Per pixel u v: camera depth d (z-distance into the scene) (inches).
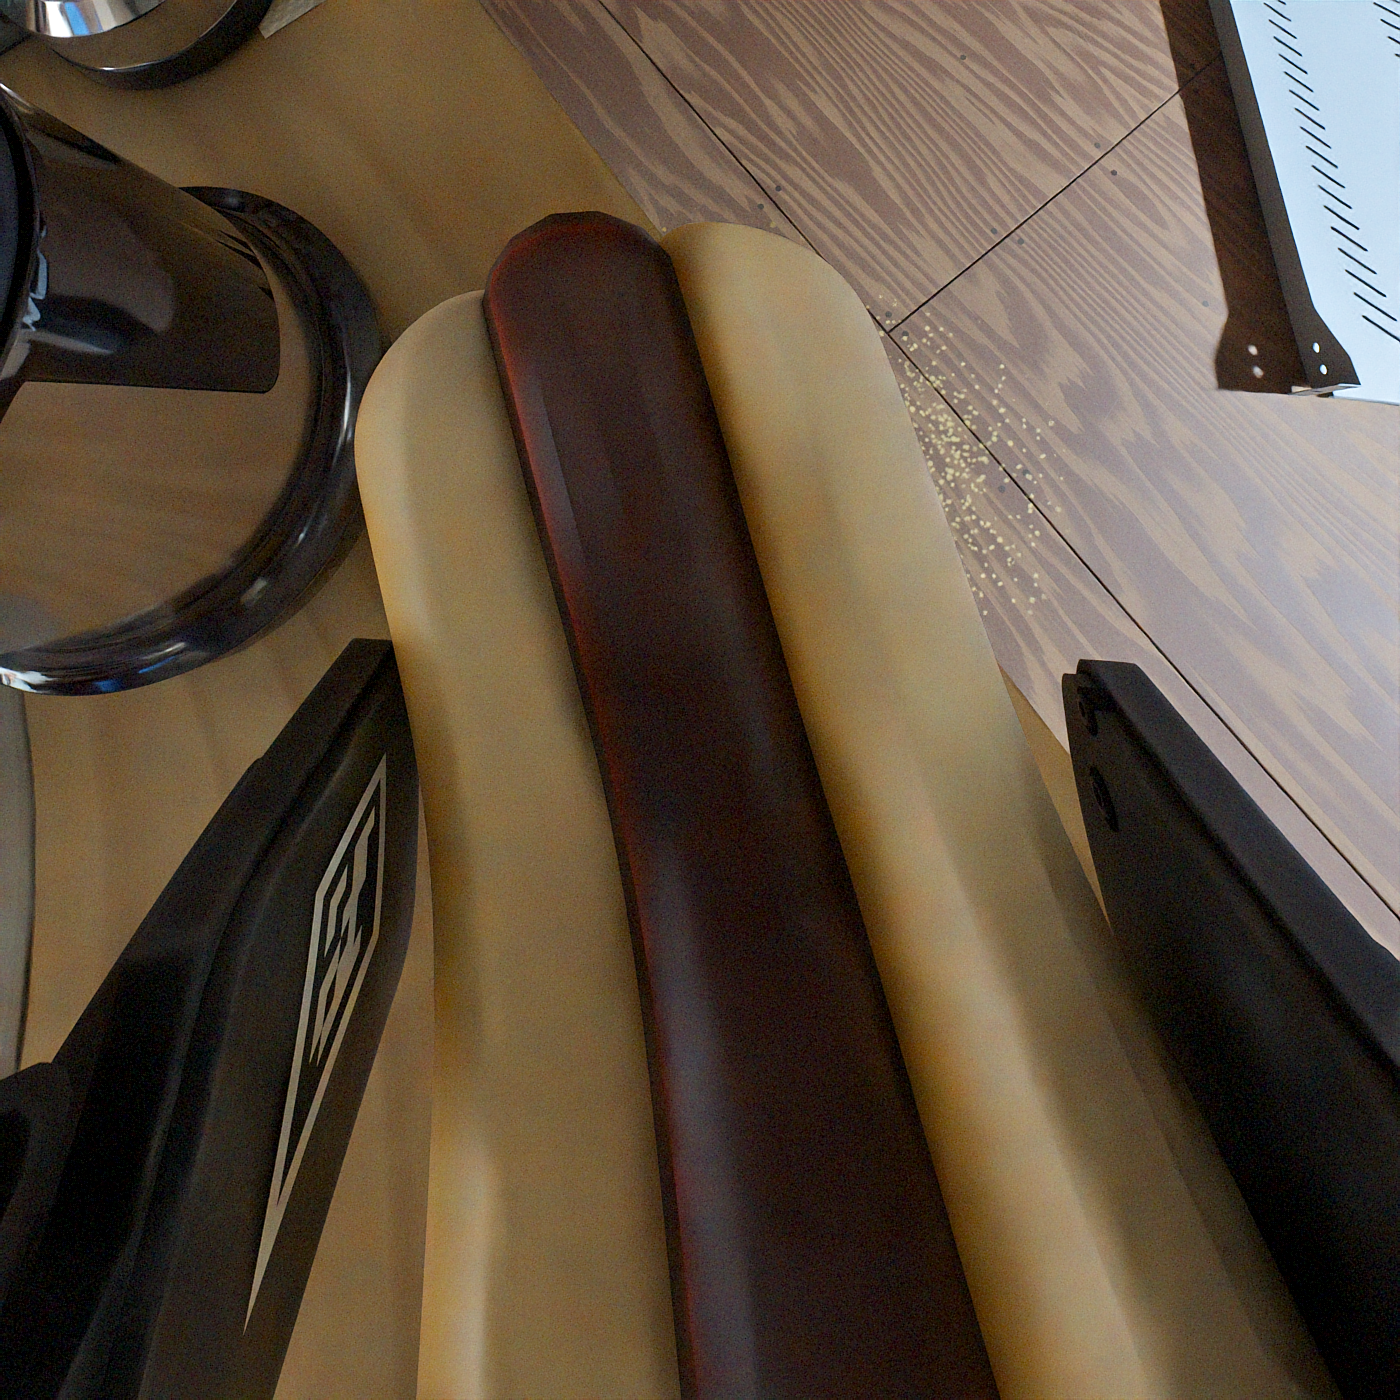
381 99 14.55
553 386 3.85
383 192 13.84
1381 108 44.22
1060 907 3.22
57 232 6.43
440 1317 3.24
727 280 3.91
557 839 3.50
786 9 50.52
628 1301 3.25
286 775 3.20
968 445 39.97
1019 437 39.88
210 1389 3.00
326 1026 3.31
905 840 3.26
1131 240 43.14
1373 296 40.48
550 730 3.64
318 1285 9.47
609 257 3.95
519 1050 3.24
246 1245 3.05
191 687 11.12
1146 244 42.98
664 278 4.08
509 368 3.97
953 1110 3.20
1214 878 3.01
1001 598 37.17
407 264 13.31
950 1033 3.18
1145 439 39.25
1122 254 42.90
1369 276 40.85
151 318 7.34
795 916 3.26
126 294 7.08
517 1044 3.24
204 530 8.48
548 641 3.80
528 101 14.28
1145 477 38.58
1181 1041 3.53
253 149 14.38
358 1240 9.49
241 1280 3.06
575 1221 3.22
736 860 3.31
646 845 3.41
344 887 3.34
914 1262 3.11
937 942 3.19
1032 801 3.38
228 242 9.33
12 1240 2.51
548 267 3.94
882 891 3.35
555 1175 3.22
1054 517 38.30
